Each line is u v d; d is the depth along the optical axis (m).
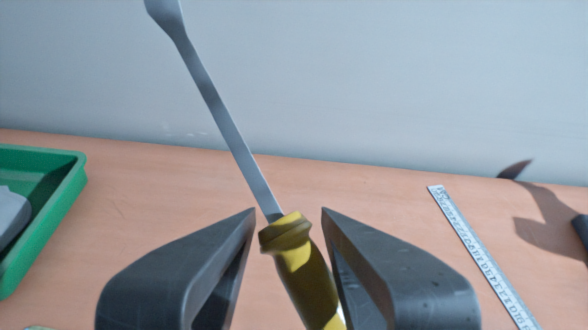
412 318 0.066
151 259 0.081
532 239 0.475
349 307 0.104
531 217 0.504
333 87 0.459
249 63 0.440
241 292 0.389
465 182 0.546
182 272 0.075
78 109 0.526
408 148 0.539
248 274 0.406
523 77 0.426
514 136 0.503
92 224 0.438
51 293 0.372
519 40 0.390
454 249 0.453
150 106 0.510
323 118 0.503
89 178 0.492
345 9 0.377
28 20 0.416
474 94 0.451
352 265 0.096
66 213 0.443
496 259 0.447
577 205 0.529
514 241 0.470
